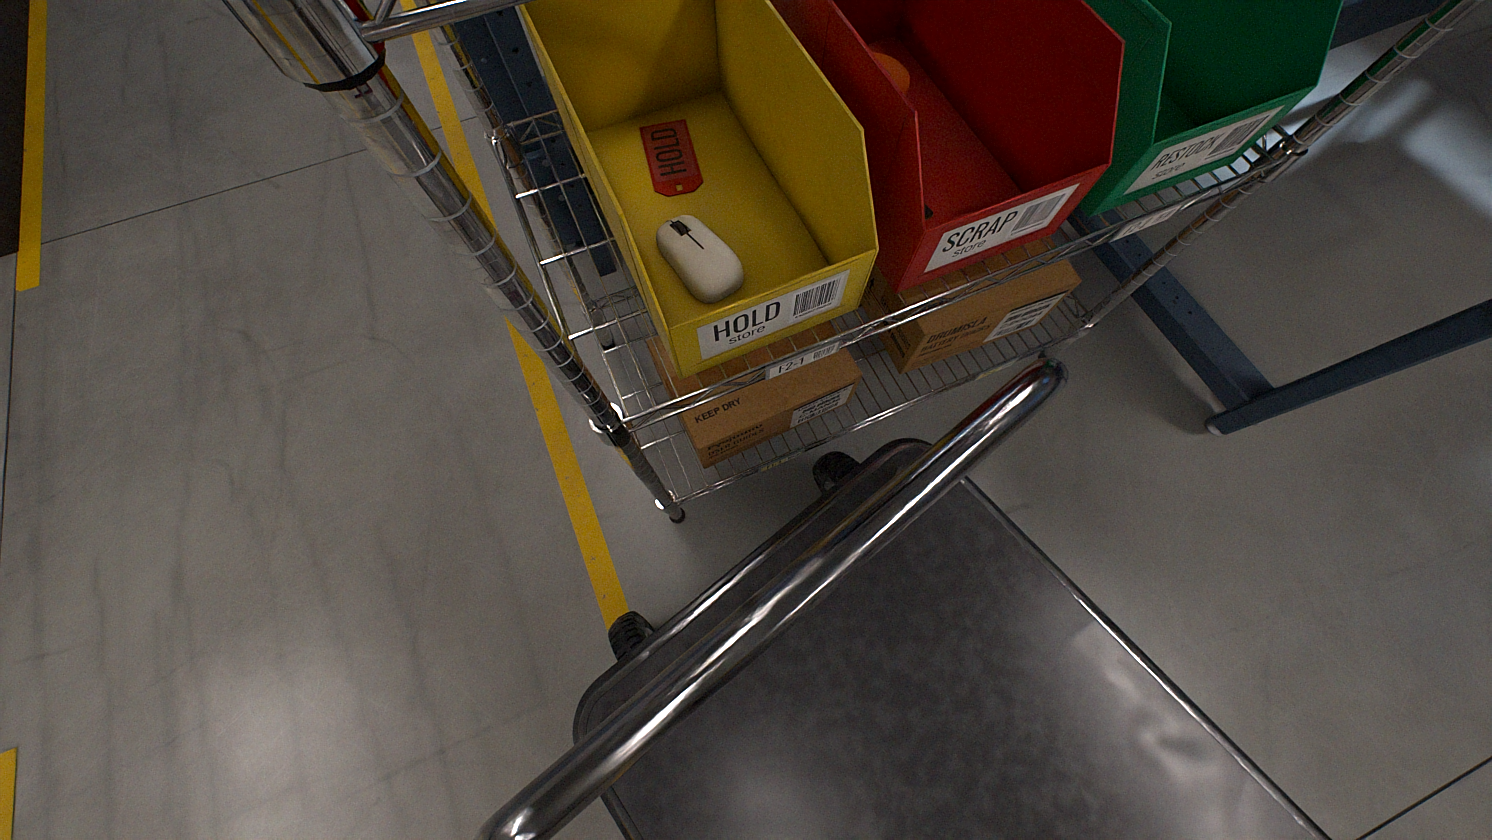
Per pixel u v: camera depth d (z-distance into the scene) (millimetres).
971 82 619
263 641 968
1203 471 1066
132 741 913
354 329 1204
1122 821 618
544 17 524
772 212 603
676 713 307
